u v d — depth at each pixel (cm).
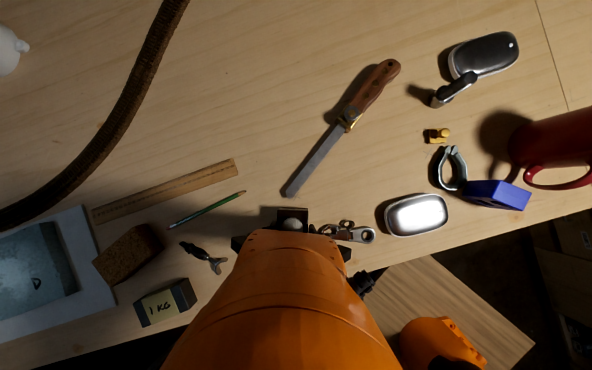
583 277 99.9
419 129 30.8
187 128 33.2
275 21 31.7
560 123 24.1
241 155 32.7
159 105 33.3
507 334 45.8
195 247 32.7
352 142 31.5
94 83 33.9
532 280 129.5
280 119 32.1
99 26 33.6
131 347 149.1
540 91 29.5
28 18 34.3
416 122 30.8
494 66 27.6
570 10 28.9
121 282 33.5
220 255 33.5
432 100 29.5
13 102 35.0
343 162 31.7
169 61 33.0
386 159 31.3
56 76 34.4
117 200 34.0
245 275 7.4
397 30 30.5
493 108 30.0
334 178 31.9
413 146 30.9
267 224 32.8
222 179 32.7
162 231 34.0
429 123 30.7
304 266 7.7
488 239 130.4
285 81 31.9
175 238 33.9
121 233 34.5
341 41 31.1
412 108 30.8
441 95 28.1
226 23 32.2
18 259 33.3
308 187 32.2
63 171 34.3
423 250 31.3
